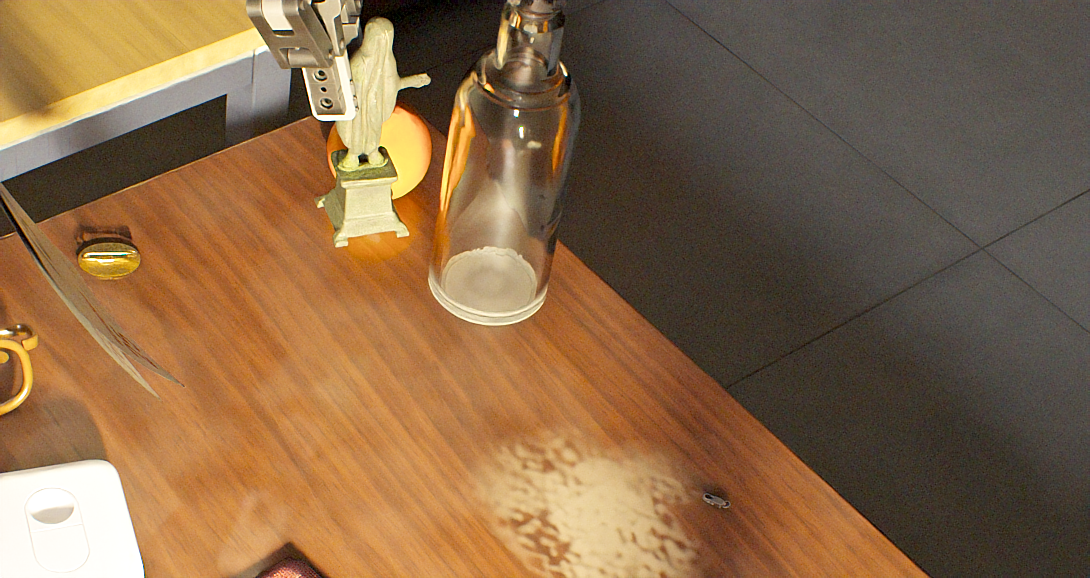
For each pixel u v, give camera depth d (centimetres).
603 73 259.4
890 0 279.1
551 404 105.0
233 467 99.3
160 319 105.8
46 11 123.4
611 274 232.8
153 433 100.2
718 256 237.3
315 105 100.6
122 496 95.3
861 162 253.0
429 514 98.8
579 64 260.1
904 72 267.6
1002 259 243.2
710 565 98.7
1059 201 252.4
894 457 217.8
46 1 124.1
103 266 107.9
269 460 99.9
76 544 92.8
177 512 96.9
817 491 103.0
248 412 102.0
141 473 98.3
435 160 117.6
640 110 254.9
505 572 96.8
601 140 249.8
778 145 253.4
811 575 99.0
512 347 107.6
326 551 96.4
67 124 119.3
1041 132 262.0
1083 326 236.5
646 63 262.0
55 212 228.7
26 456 98.2
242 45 124.8
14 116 116.2
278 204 113.2
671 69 261.8
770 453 104.4
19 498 94.3
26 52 120.4
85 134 120.7
